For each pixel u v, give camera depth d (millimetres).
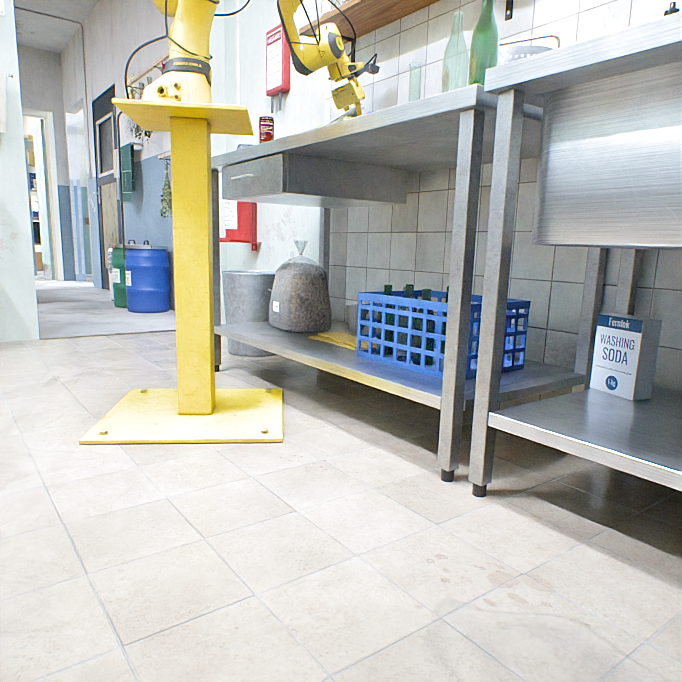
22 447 1431
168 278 4304
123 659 715
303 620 799
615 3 1465
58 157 6989
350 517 1108
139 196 4841
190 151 1549
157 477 1272
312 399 1956
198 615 804
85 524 1052
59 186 7050
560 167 1055
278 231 2983
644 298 1475
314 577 904
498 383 1171
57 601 826
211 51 3255
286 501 1170
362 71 2074
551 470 1376
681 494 1258
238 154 1916
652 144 919
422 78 2040
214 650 736
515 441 1580
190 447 1464
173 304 4400
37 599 830
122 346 2843
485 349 1153
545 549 1009
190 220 1585
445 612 826
